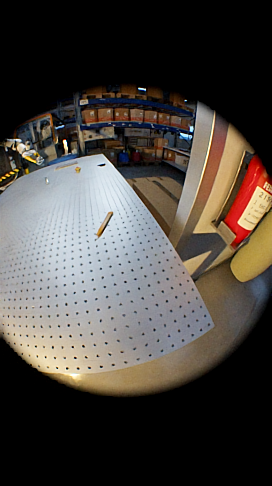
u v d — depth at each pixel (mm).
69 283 274
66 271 296
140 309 236
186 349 624
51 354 153
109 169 833
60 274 289
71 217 445
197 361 531
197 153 214
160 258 322
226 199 313
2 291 230
